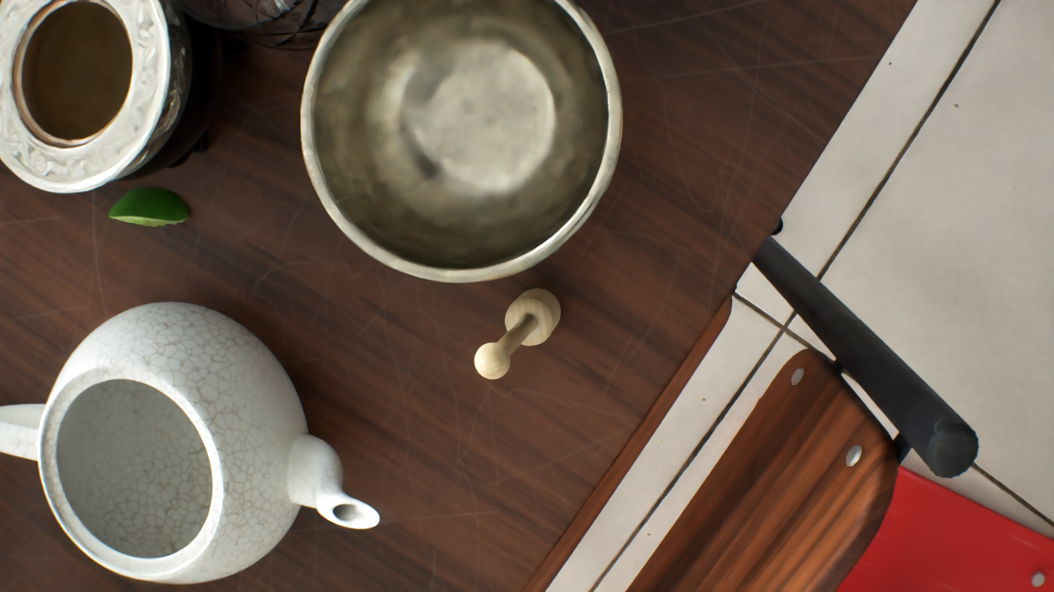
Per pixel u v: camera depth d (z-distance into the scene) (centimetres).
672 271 46.0
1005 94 111.9
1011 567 119.2
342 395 49.1
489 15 41.9
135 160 38.7
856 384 119.9
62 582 53.6
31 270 50.7
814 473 44.9
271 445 44.1
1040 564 118.6
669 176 45.4
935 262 116.3
